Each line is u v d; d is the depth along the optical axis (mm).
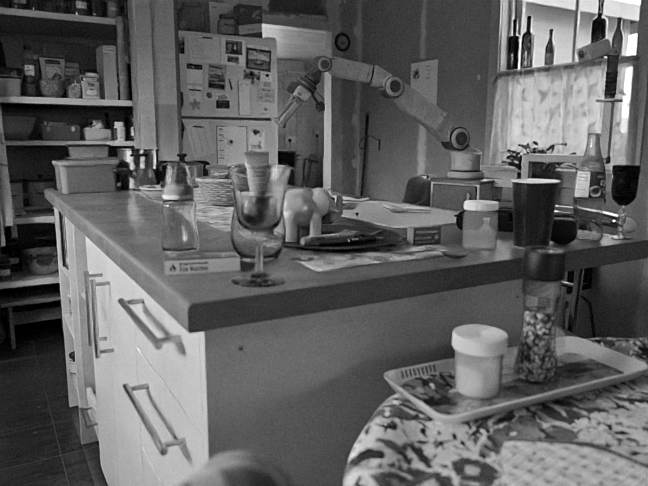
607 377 862
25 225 3612
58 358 2964
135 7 2979
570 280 2977
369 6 4695
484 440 684
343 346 860
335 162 4919
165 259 865
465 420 719
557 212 1523
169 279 825
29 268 3144
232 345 768
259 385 798
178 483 926
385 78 1856
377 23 4621
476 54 3740
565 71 3127
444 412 749
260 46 3710
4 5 3384
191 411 826
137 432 1187
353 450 652
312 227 1105
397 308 901
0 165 2807
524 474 617
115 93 3162
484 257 988
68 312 2361
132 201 1839
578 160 1763
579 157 1759
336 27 4732
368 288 836
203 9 3879
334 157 4907
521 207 1054
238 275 851
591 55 1624
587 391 822
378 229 1206
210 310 719
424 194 3138
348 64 1810
